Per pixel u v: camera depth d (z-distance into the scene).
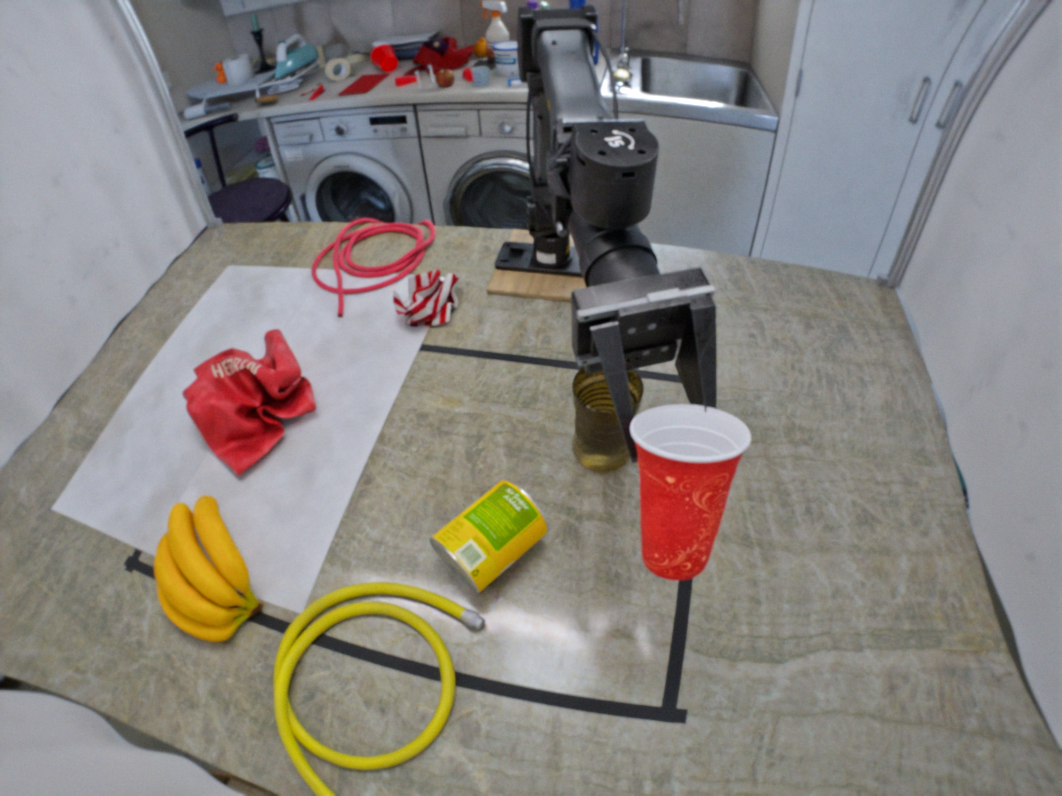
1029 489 0.475
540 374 0.779
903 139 1.353
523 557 0.600
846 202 1.577
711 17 1.735
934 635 0.485
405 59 1.937
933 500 0.599
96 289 0.864
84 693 0.478
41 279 0.731
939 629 0.488
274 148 1.869
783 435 0.688
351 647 0.533
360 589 0.565
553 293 0.879
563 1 1.812
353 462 0.693
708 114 1.486
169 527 0.541
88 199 0.794
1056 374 0.464
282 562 0.600
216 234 1.119
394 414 0.743
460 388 0.769
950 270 0.701
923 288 0.793
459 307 0.884
